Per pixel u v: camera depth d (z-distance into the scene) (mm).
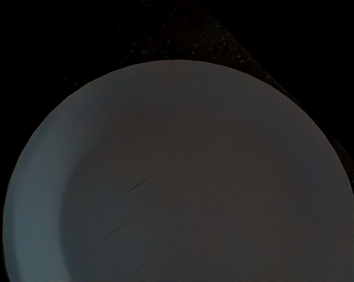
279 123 457
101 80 445
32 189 392
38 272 364
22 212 381
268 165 443
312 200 428
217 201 419
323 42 1953
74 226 392
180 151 438
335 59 1919
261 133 455
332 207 421
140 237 396
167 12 572
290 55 1898
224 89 465
